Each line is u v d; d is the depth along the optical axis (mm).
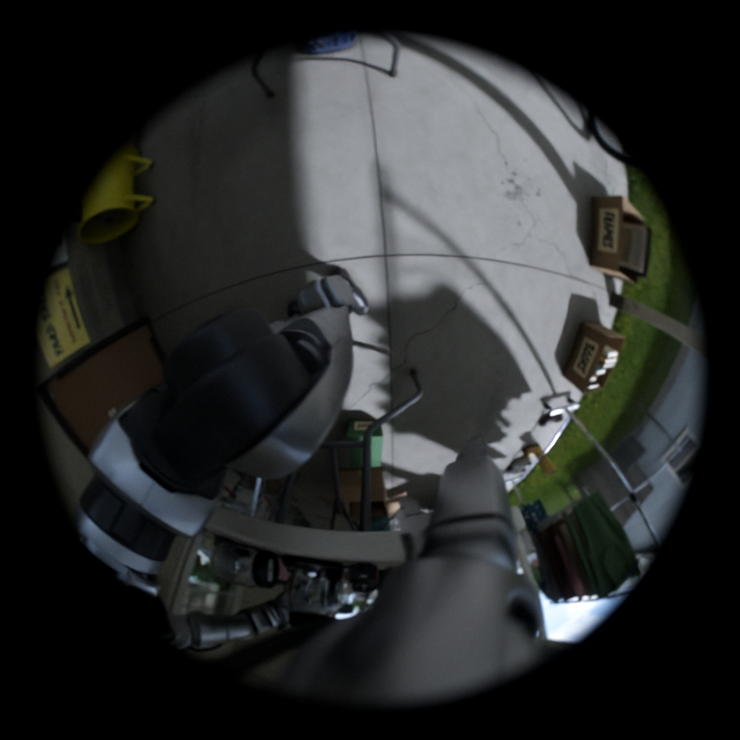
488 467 79
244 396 81
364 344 814
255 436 83
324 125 318
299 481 1538
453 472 90
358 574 156
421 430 1115
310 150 380
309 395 117
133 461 50
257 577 161
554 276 593
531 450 1279
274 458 93
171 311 680
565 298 641
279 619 150
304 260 622
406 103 254
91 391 303
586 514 526
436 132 329
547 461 1131
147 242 434
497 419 1092
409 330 779
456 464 100
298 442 102
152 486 55
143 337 654
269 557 209
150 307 636
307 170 428
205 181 366
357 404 996
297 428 103
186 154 245
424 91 205
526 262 584
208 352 73
